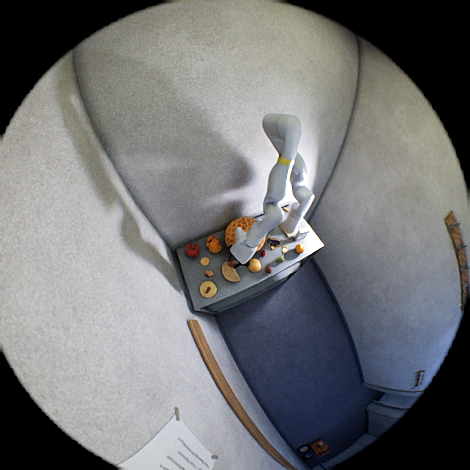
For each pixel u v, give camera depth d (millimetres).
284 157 332
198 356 454
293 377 949
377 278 669
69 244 127
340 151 669
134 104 205
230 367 811
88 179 196
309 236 852
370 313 736
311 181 879
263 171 667
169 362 260
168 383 192
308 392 772
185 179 546
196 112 322
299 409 638
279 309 1411
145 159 392
